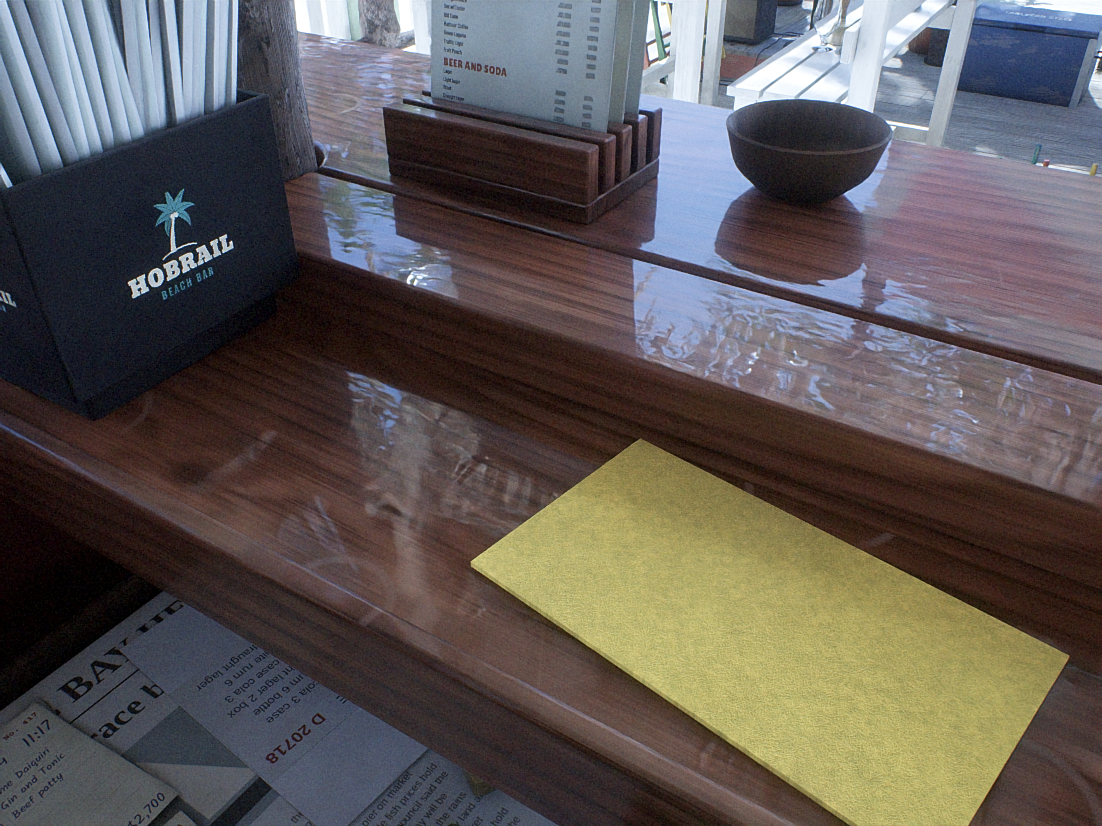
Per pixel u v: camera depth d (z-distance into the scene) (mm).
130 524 473
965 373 482
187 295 533
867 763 343
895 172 699
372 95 858
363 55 963
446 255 595
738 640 390
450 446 503
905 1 2758
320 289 609
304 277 612
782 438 468
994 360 491
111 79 463
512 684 367
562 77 636
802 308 537
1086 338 509
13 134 436
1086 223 625
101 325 491
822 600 407
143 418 526
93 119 466
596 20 608
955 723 356
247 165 541
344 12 5217
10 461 521
